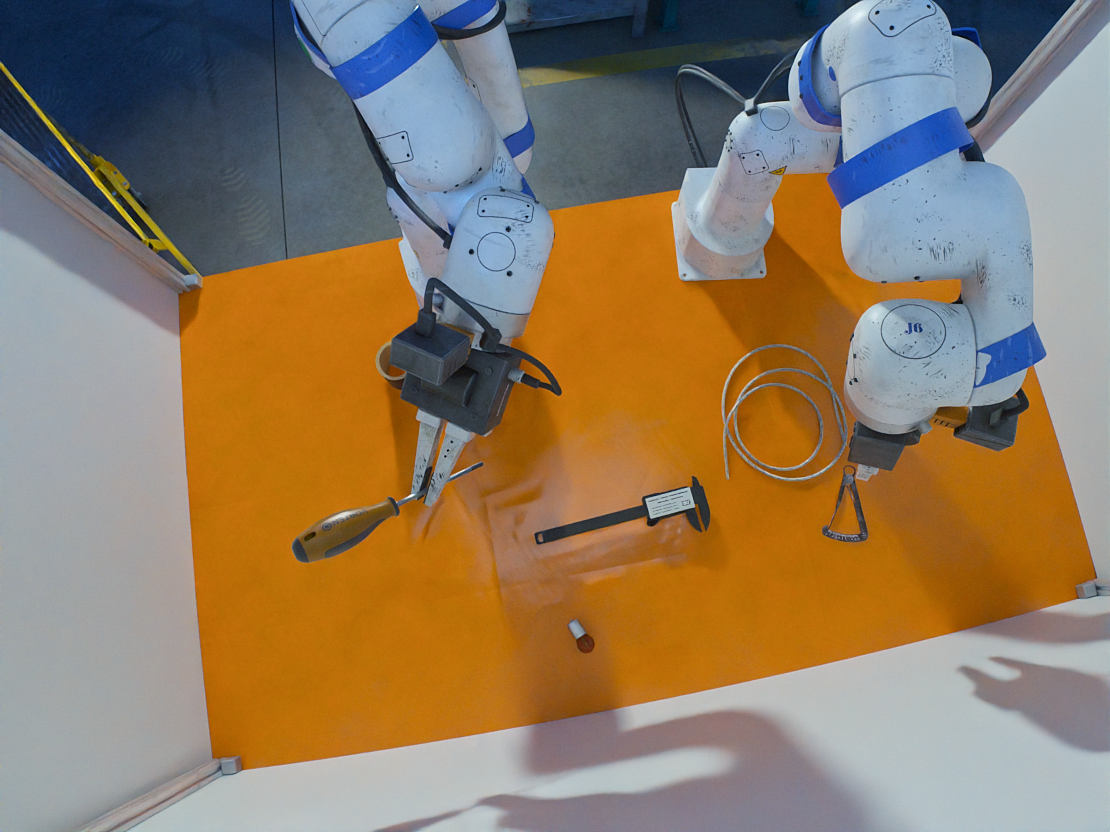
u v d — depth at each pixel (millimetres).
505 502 875
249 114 1933
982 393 429
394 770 701
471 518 871
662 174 1856
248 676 831
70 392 676
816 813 397
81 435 684
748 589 844
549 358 916
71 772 567
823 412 893
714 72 1932
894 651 801
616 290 937
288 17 2013
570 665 828
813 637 829
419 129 443
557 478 880
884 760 458
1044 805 328
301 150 1899
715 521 864
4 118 1215
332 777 710
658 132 1887
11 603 543
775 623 834
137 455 782
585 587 849
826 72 475
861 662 784
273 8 2026
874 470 591
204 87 1961
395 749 802
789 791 443
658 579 849
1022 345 408
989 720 481
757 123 675
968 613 830
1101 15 653
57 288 679
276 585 856
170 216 1862
